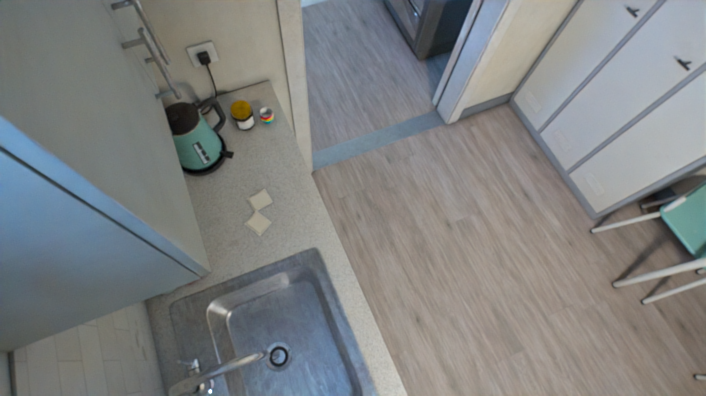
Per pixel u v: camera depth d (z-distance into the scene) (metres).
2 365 0.572
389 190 2.293
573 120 2.093
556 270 2.113
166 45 1.175
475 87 2.203
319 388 1.201
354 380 1.142
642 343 1.968
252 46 1.309
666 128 1.650
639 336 1.981
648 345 1.965
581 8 1.820
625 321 2.010
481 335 1.975
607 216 2.242
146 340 1.055
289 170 1.322
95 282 0.485
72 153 0.299
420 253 2.142
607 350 1.953
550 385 1.887
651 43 1.587
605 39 1.764
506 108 2.537
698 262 1.599
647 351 1.953
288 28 1.287
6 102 0.237
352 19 2.838
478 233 2.192
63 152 0.285
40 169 0.276
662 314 2.026
